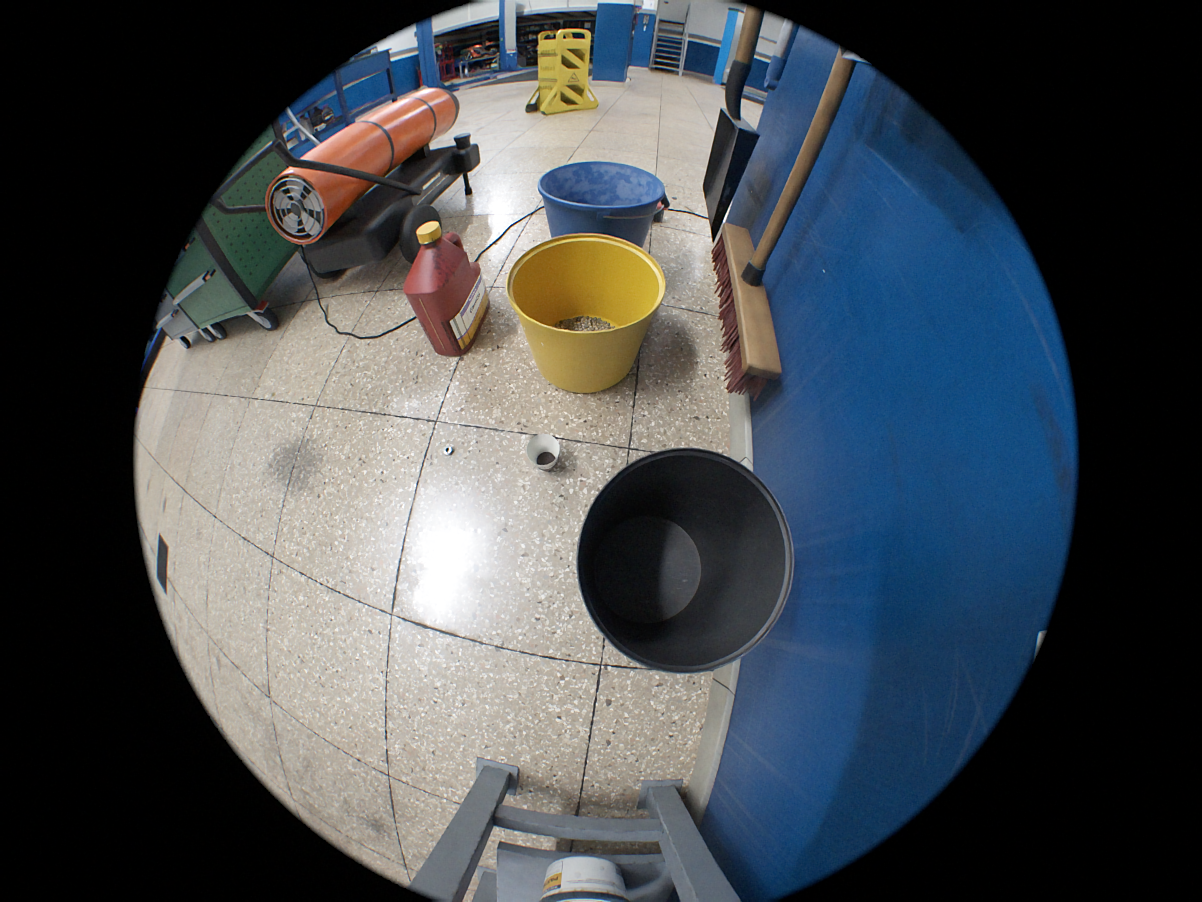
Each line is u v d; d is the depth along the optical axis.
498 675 0.498
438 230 0.481
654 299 0.571
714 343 0.769
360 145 0.413
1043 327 0.056
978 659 0.089
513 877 0.192
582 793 0.417
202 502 0.508
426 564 0.557
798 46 0.188
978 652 0.092
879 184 0.202
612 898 0.134
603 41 1.624
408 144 0.574
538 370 0.710
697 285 0.842
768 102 0.413
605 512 0.430
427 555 0.563
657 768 0.445
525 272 0.567
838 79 0.125
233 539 0.499
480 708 0.471
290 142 0.632
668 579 0.575
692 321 0.789
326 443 0.620
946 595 0.145
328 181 0.385
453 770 0.410
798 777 0.213
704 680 0.514
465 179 0.929
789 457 0.453
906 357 0.223
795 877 0.090
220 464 0.562
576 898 0.132
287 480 0.579
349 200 0.502
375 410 0.656
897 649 0.178
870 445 0.278
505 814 0.291
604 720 0.481
